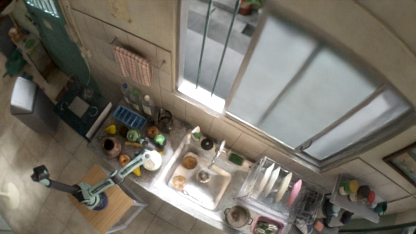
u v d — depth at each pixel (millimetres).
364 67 595
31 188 2043
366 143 875
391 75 511
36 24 1857
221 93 2867
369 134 845
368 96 673
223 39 3275
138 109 1718
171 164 1600
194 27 3331
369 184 1054
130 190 2125
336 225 1344
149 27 1012
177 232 2102
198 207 1482
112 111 1732
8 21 2277
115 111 1699
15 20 2171
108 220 1364
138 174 1515
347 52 601
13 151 2192
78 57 1917
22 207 1898
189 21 3381
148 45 1130
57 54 2282
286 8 609
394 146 712
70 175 2217
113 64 1570
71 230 1929
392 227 1103
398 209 1060
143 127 1703
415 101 491
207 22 941
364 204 1069
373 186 1043
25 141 2287
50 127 2270
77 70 2306
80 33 1433
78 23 1319
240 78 1033
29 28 2142
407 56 419
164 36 1016
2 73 2675
